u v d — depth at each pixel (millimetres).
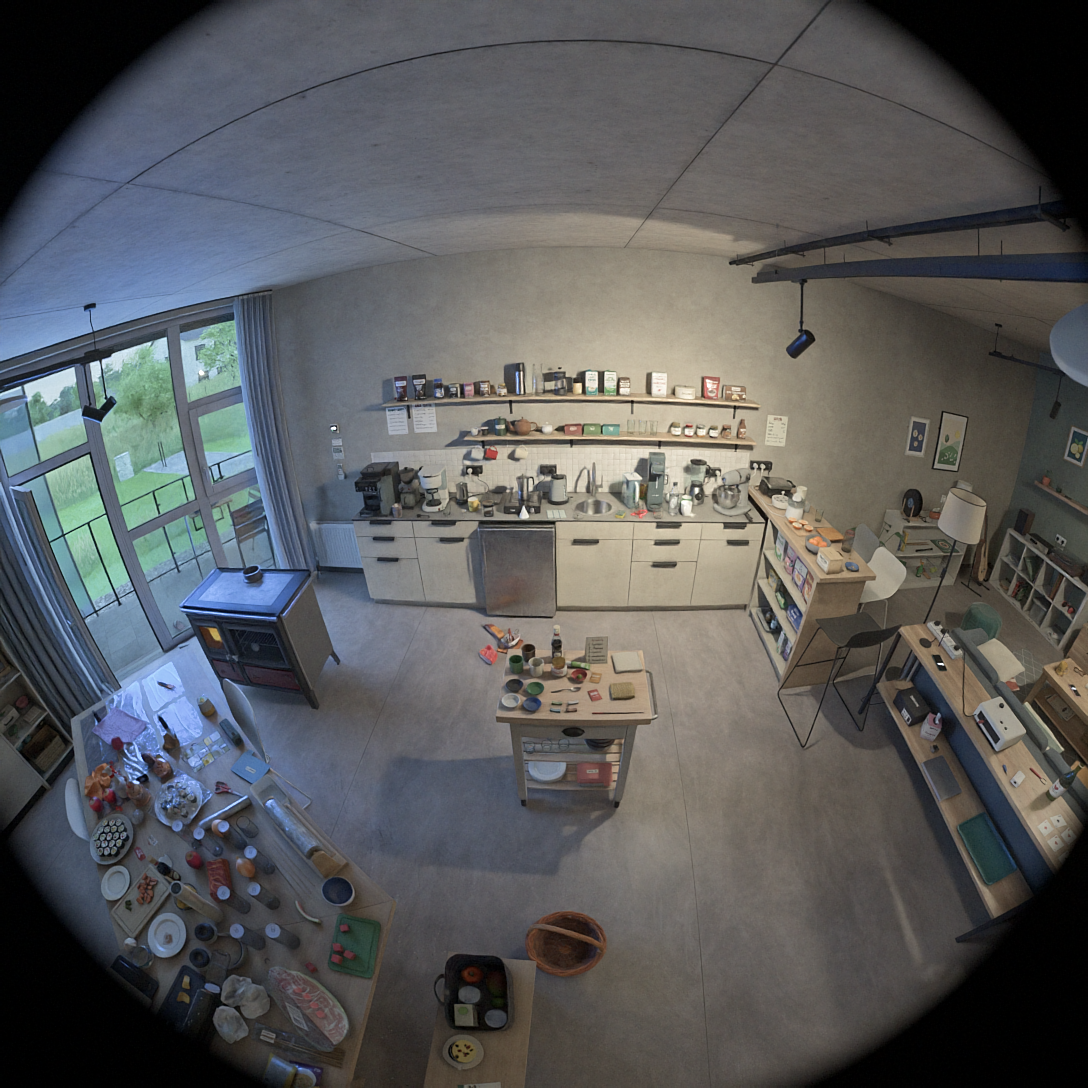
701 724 2785
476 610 4078
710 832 2029
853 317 3117
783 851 1805
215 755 1629
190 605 2596
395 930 1526
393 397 3825
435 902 1710
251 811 1401
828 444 3678
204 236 1212
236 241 1457
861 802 1939
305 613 2950
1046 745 1125
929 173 620
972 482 3595
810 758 2357
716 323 3341
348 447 4057
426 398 3699
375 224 1854
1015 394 3027
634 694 1950
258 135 619
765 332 3318
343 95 565
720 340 3401
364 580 4541
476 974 1044
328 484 4239
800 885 1578
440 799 2336
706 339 3412
